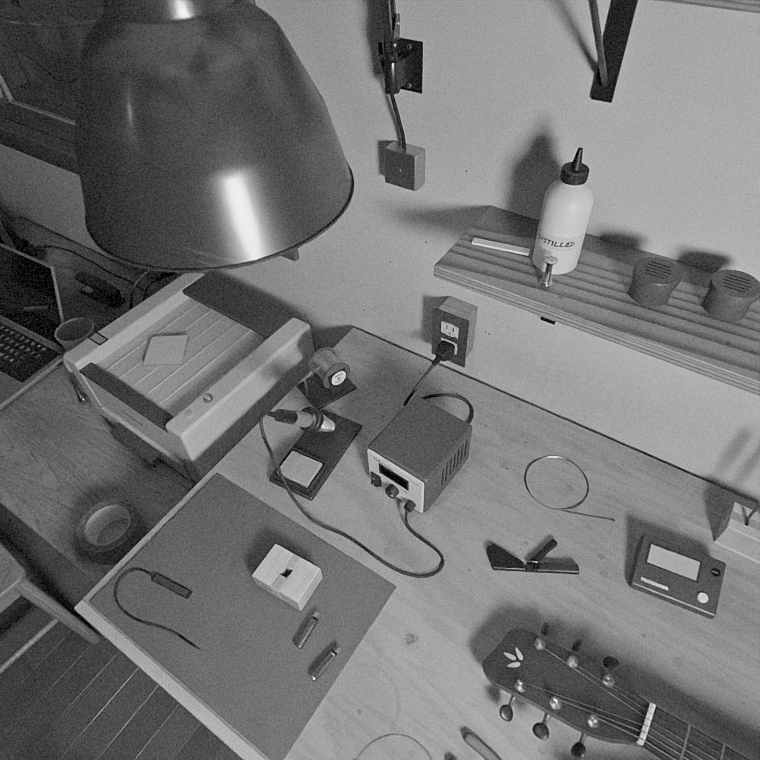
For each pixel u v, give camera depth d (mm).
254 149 292
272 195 306
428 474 831
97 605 815
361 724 706
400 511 901
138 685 1575
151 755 1463
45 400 1304
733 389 800
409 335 1130
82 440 1222
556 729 694
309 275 1189
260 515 902
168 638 781
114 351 1169
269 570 807
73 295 1560
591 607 791
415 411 911
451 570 834
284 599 800
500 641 765
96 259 1670
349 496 923
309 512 906
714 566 787
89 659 1626
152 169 287
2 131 1458
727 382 605
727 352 614
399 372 1103
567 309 670
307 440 987
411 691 728
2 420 1268
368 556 853
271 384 1135
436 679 737
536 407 1033
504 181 793
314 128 318
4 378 1334
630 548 846
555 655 701
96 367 1123
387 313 1124
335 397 1056
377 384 1084
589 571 825
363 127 869
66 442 1220
